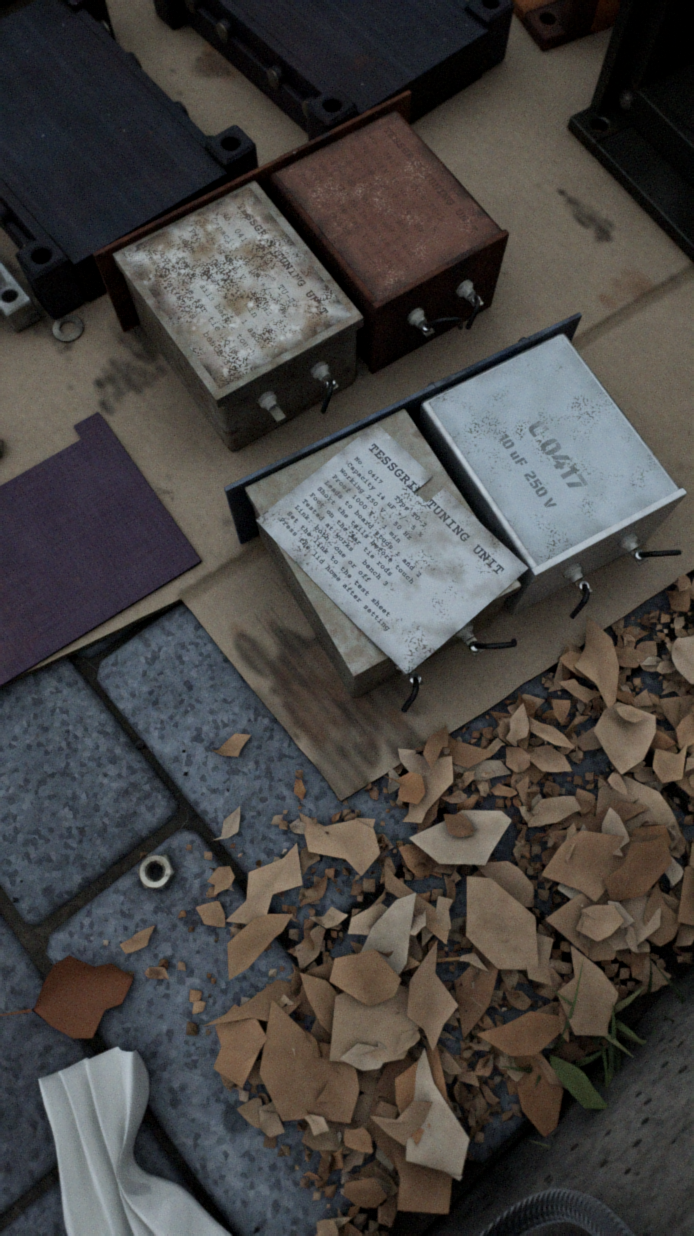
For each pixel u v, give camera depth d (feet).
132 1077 1.326
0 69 1.915
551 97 2.037
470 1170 1.373
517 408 1.519
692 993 1.384
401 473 1.477
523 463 1.487
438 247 1.637
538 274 1.875
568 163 1.973
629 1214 0.977
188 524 1.690
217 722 1.588
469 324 1.696
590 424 1.510
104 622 1.624
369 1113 1.366
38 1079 1.328
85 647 1.623
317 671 1.594
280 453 1.740
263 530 1.562
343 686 1.585
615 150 1.940
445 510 1.456
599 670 1.538
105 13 2.019
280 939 1.484
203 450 1.742
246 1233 1.331
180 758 1.567
